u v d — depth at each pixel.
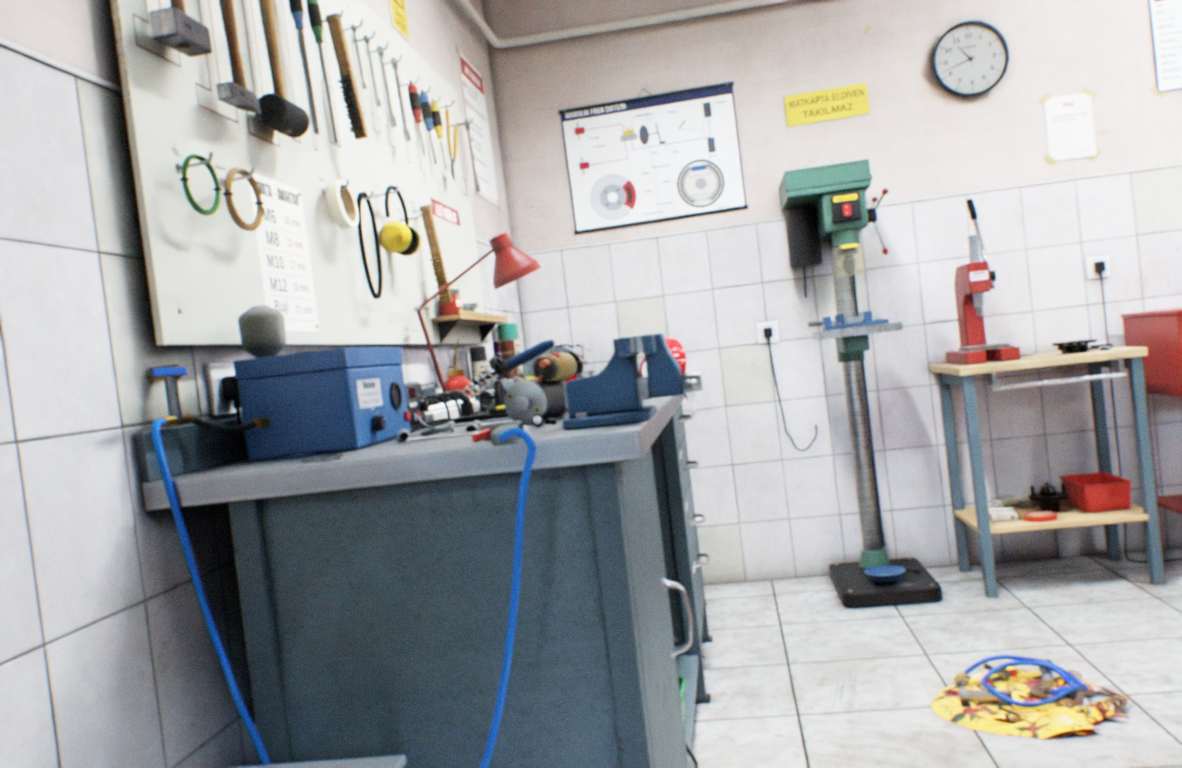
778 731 2.443
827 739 2.364
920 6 3.778
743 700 2.676
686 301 3.943
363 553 1.368
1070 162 3.734
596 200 3.967
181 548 1.451
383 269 2.344
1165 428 3.735
